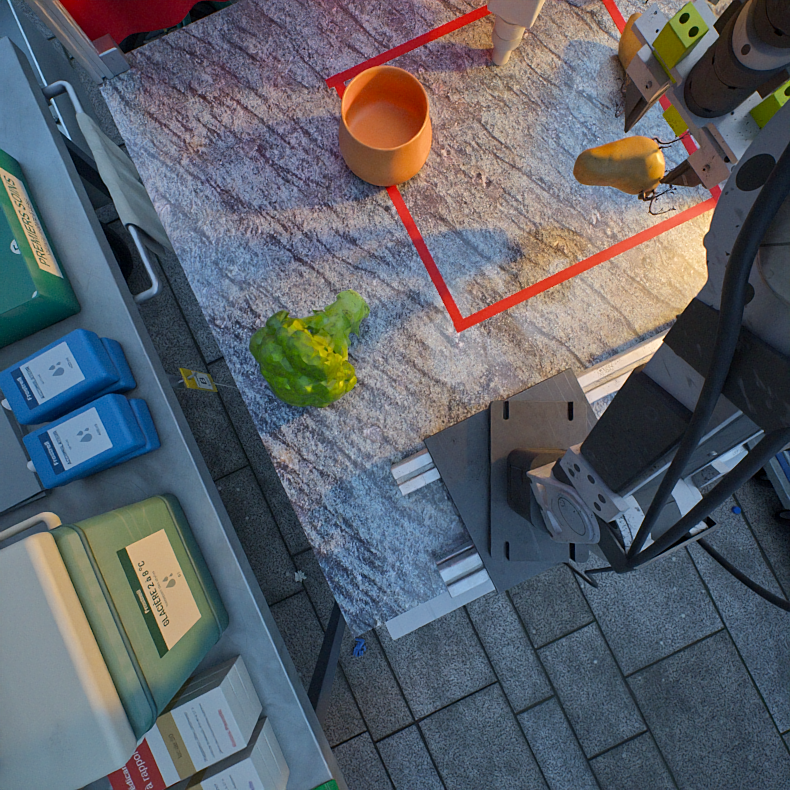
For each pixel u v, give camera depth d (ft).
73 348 1.519
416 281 1.474
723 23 0.778
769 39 0.686
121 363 1.666
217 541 1.681
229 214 1.491
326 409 1.447
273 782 1.500
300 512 1.426
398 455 1.436
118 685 1.070
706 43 0.869
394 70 1.299
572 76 1.518
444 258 1.478
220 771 1.444
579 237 1.481
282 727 1.636
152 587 1.323
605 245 1.479
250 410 1.448
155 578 1.353
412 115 1.458
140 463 1.702
